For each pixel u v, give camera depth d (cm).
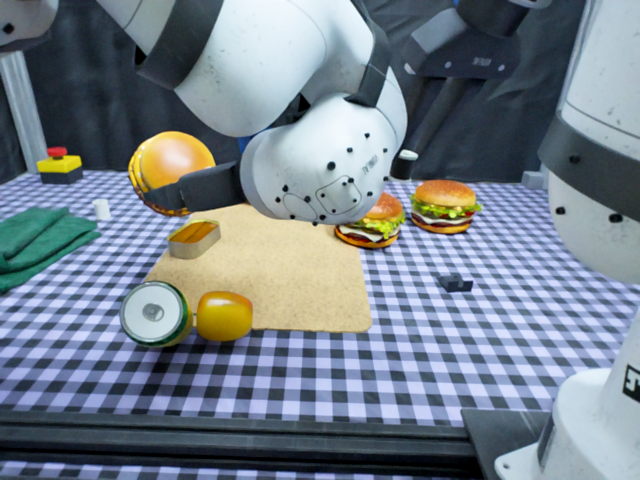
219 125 25.4
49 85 103.2
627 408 24.2
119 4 21.3
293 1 23.6
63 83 102.2
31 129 103.0
